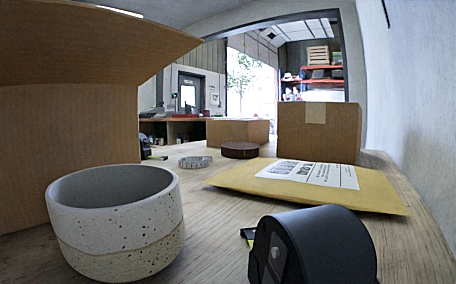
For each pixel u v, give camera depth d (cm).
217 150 58.4
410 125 28.8
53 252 9.9
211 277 10.9
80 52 11.2
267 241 8.0
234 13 251.8
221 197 24.6
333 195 19.6
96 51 12.1
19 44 6.3
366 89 164.1
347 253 5.2
